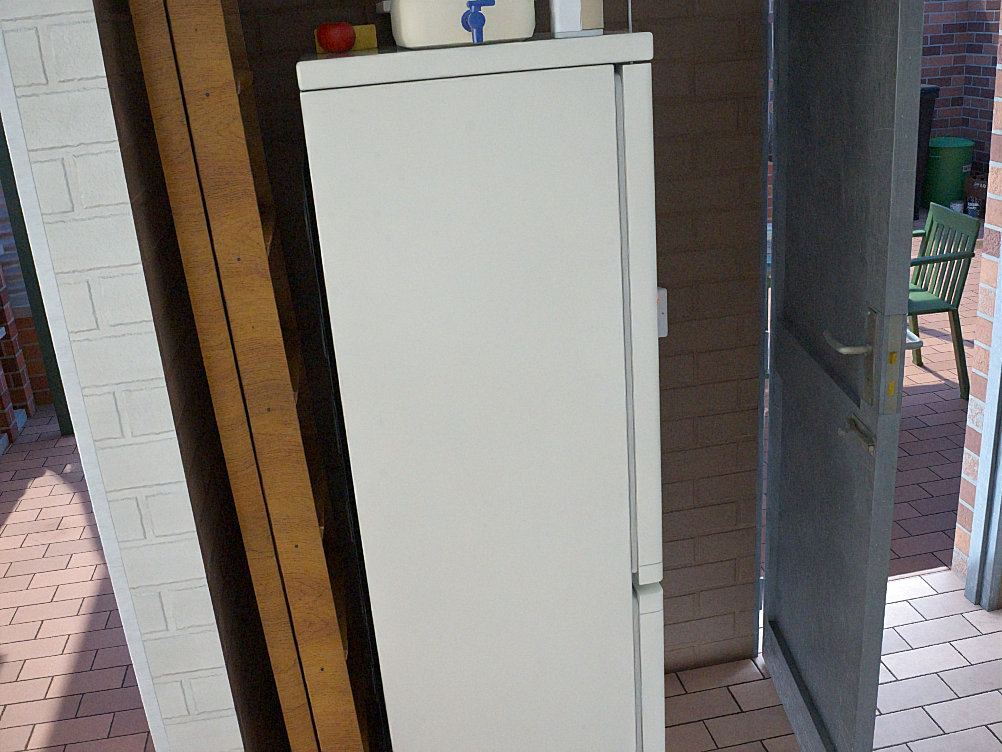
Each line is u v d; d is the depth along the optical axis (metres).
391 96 1.421
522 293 1.553
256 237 1.463
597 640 1.795
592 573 1.746
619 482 1.694
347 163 1.441
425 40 1.413
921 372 4.640
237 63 1.693
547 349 1.591
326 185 1.446
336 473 2.340
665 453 2.475
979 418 2.817
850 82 1.766
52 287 1.363
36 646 3.050
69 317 1.380
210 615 1.572
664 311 2.311
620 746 1.887
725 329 2.391
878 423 1.711
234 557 1.872
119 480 1.472
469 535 1.678
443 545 1.676
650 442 1.679
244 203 1.446
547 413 1.628
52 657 2.989
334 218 1.464
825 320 2.025
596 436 1.658
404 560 1.673
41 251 1.344
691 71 2.171
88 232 1.347
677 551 2.578
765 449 3.992
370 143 1.437
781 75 2.147
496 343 1.573
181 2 1.352
